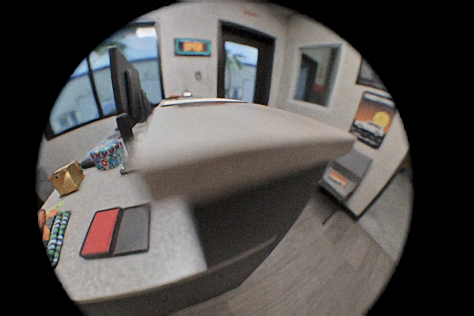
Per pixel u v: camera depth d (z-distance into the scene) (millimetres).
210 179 60
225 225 103
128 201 256
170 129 67
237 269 261
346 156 1109
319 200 1535
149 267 156
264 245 214
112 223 191
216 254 138
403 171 2572
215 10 765
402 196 1622
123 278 135
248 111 141
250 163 65
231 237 124
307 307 636
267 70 1575
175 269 159
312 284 766
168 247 185
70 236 162
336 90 1010
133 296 140
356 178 1128
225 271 223
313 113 1424
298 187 124
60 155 949
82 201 241
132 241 181
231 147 54
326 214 1339
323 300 650
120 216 212
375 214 1280
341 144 106
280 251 1024
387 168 765
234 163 60
